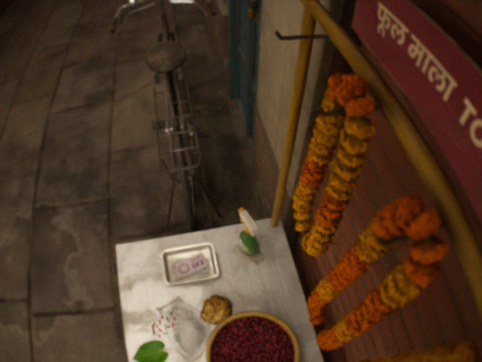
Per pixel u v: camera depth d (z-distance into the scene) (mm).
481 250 308
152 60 1495
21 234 2008
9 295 1738
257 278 1260
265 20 1225
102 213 2144
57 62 3174
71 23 3704
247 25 1931
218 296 1197
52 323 1677
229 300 1207
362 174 843
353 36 714
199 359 1071
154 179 2312
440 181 361
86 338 1653
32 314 1694
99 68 3062
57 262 1918
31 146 2474
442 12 438
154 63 1484
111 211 2161
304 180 662
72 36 3496
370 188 810
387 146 700
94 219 2115
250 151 2468
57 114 2692
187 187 1535
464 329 474
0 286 1763
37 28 3732
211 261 1294
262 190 1904
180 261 1286
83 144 2488
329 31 557
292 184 1293
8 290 1757
